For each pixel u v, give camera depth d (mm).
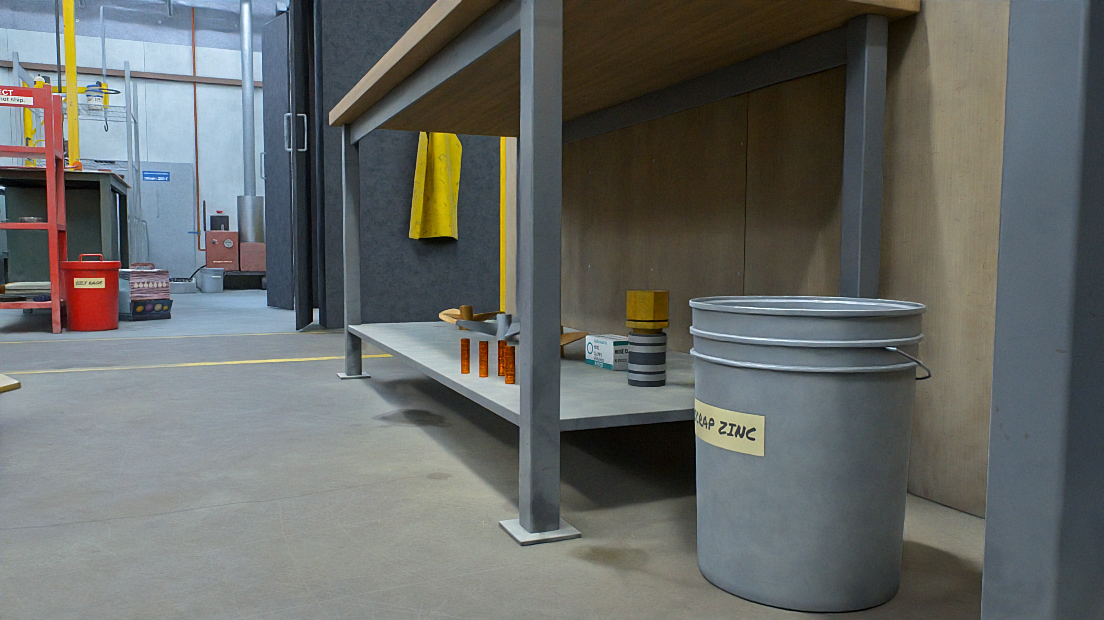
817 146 1687
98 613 983
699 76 1944
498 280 4884
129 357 3280
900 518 1030
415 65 1860
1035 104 478
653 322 1537
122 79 8549
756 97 1866
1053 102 468
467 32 1535
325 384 2653
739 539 1028
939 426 1424
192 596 1033
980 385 1347
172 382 2676
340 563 1144
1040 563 483
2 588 1054
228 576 1096
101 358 3246
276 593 1043
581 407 1349
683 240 2163
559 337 1239
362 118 2524
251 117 8722
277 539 1237
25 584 1067
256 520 1323
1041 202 476
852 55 1462
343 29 4430
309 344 3760
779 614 991
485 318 2670
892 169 1506
